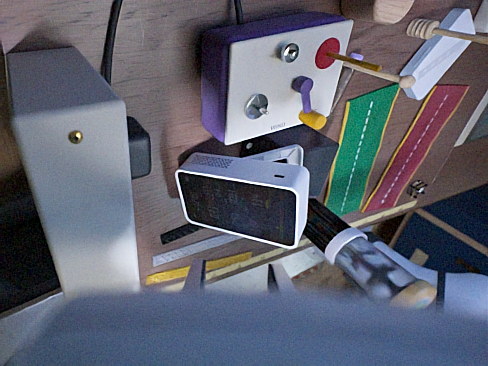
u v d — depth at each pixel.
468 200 1.872
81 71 0.210
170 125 0.348
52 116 0.158
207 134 0.374
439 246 1.943
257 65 0.280
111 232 0.214
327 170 0.395
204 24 0.301
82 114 0.162
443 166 0.647
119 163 0.187
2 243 0.904
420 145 0.561
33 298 0.660
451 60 0.444
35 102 0.166
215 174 0.330
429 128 0.542
